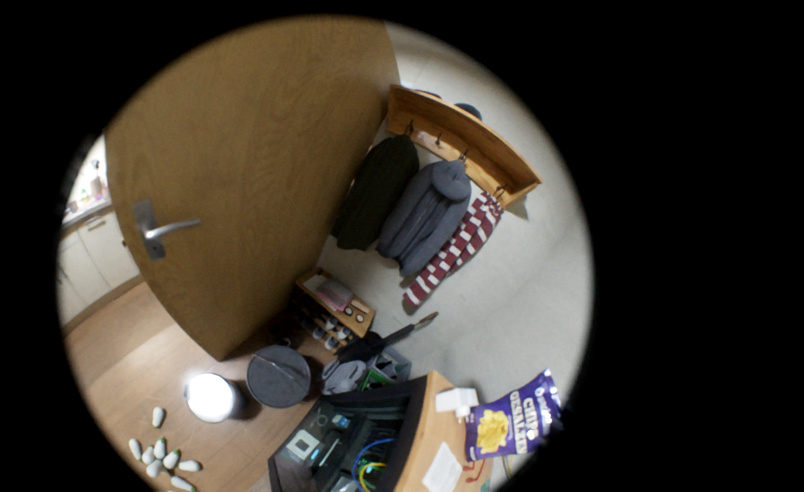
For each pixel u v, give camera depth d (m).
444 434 0.138
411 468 0.090
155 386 0.390
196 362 0.677
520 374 0.183
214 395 0.432
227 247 0.391
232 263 0.453
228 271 0.457
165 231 0.157
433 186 0.436
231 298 0.559
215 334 0.581
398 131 0.458
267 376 0.563
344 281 1.154
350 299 1.043
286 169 0.370
